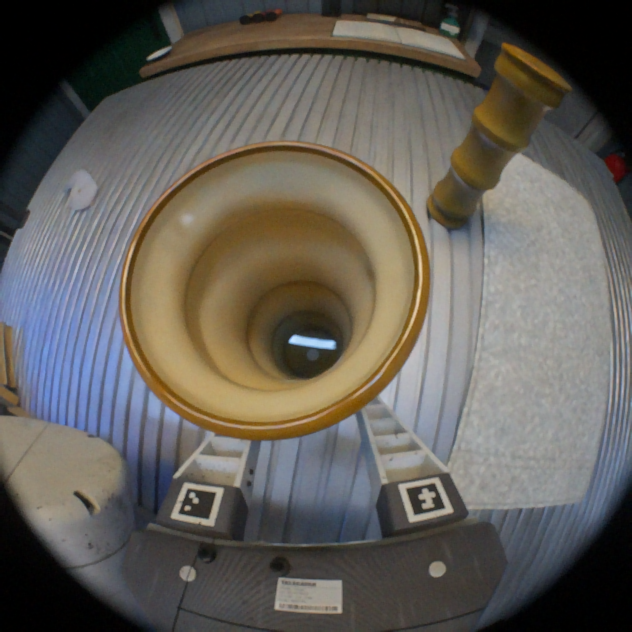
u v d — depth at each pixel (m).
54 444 0.098
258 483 0.260
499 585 0.201
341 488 0.257
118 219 0.346
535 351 0.276
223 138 0.373
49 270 0.339
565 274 0.299
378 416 0.144
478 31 0.443
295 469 0.274
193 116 0.399
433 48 0.418
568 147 0.384
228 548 0.059
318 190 0.061
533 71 0.081
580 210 0.328
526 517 0.227
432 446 0.274
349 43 0.453
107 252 0.333
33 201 0.401
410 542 0.060
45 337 0.307
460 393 0.275
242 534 0.079
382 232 0.056
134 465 0.263
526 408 0.261
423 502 0.077
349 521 0.247
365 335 0.057
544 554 0.204
